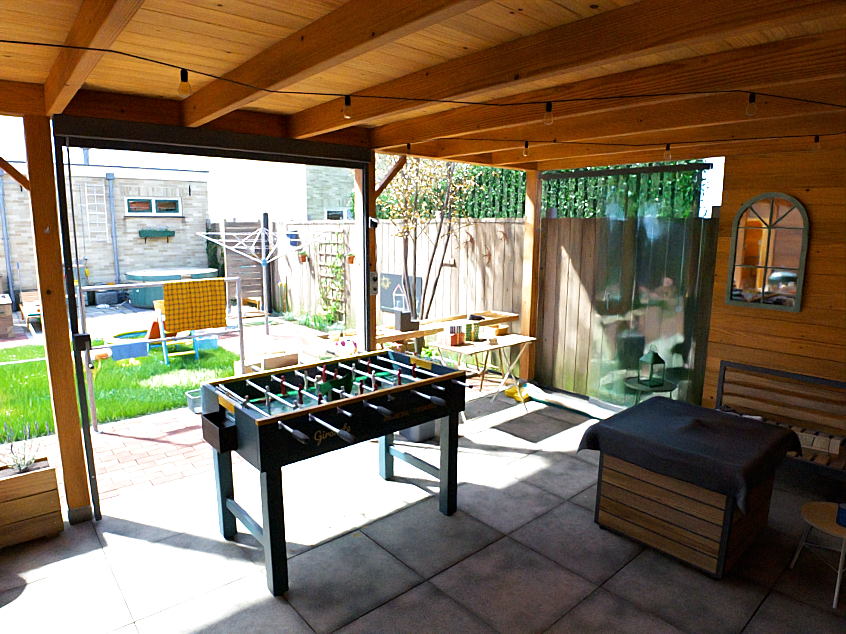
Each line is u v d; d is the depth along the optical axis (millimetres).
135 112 2922
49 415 4598
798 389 3800
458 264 6558
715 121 2788
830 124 2932
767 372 3941
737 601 2388
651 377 4331
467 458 3977
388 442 3576
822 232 3652
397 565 2690
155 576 2553
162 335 6389
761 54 2004
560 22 1870
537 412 4986
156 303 10289
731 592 2453
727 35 1519
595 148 4093
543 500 3355
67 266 2739
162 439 4256
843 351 3630
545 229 5530
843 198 3532
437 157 4447
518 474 3716
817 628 2193
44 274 2739
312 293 9400
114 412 4849
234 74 2437
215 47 2142
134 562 2657
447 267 6713
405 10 1504
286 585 2451
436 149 4434
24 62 2247
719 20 1498
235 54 2237
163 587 2475
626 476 2841
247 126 3360
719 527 2485
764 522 2901
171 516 3108
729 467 2390
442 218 6023
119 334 7811
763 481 2754
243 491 3434
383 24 1585
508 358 6108
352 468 3794
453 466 3116
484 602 2417
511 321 6017
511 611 2357
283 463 2336
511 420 4773
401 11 1517
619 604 2393
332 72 2521
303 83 2715
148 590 2449
